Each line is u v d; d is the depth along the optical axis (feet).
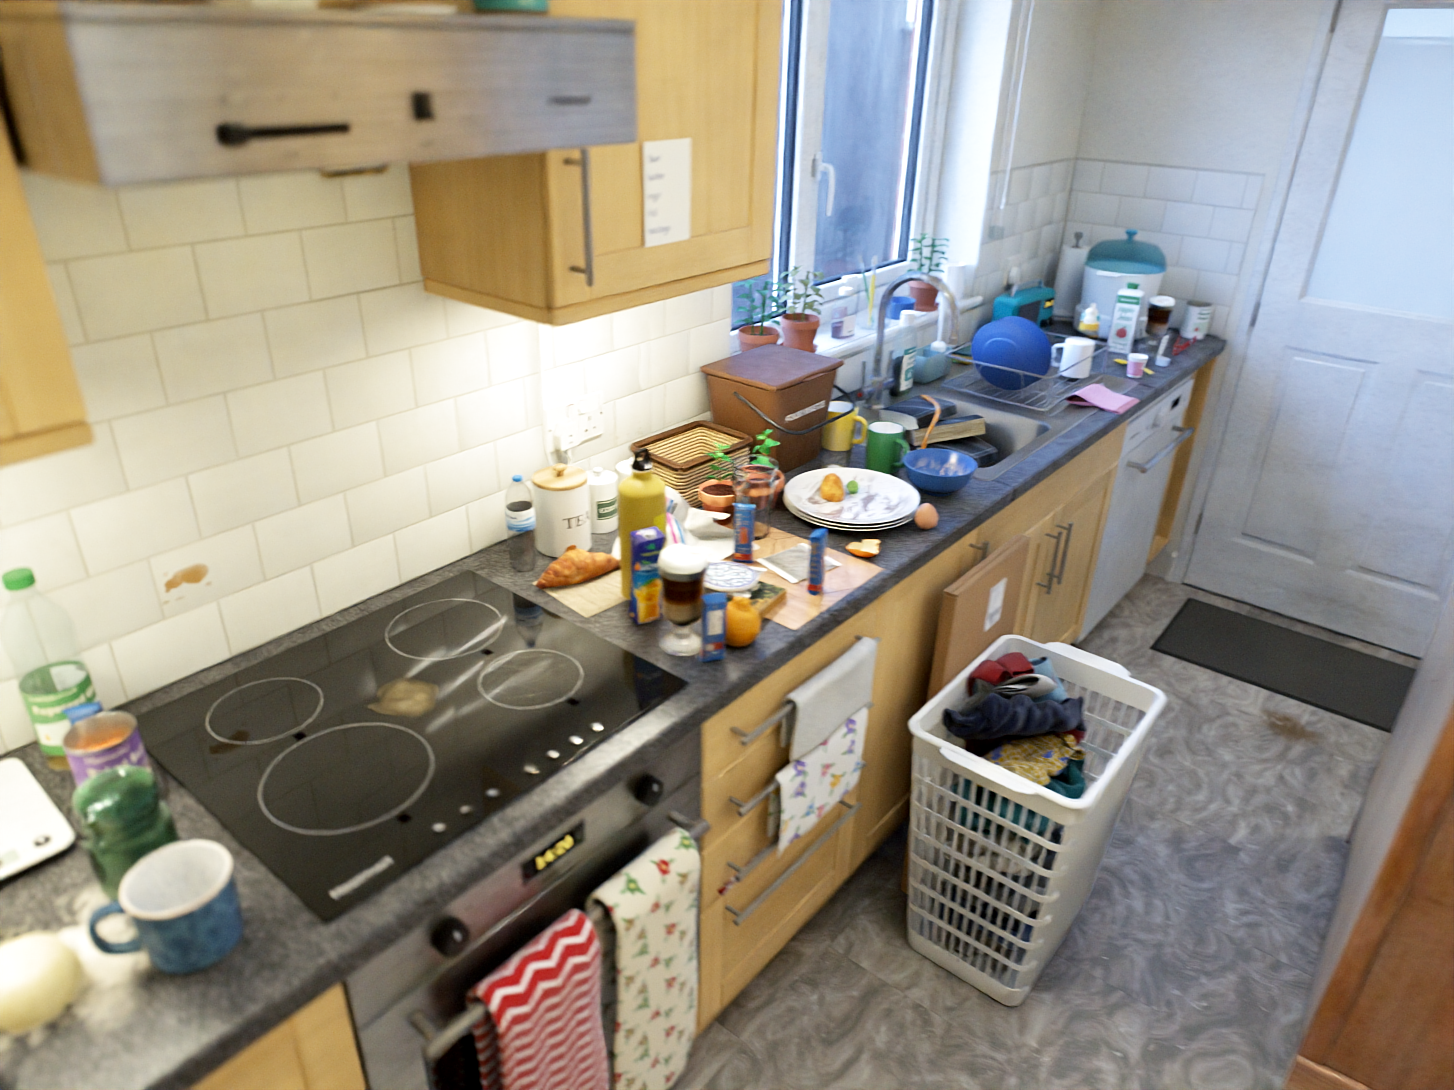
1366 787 8.697
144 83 2.489
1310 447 10.511
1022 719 6.271
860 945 7.086
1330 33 9.193
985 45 9.144
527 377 5.836
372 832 3.840
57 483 4.062
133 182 2.539
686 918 4.749
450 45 3.098
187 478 4.474
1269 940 7.188
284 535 4.933
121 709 4.533
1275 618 11.245
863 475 6.853
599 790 4.225
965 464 6.922
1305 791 8.637
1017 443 8.381
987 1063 6.284
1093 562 9.463
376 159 3.027
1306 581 10.996
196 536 4.586
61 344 3.012
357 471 5.143
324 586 5.205
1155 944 7.139
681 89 4.690
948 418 8.729
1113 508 9.464
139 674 4.580
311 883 3.605
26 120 2.671
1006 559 6.782
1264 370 10.535
